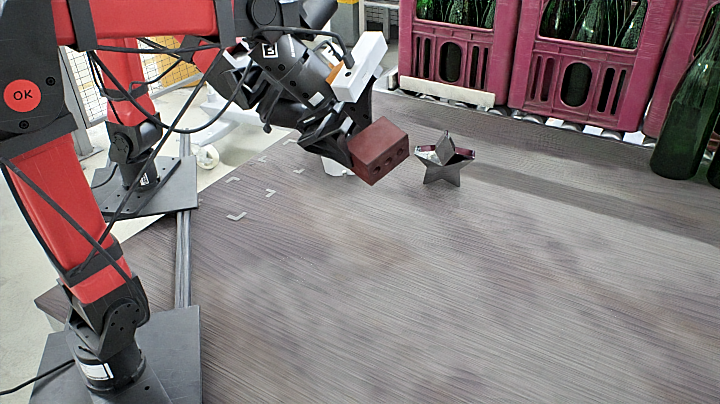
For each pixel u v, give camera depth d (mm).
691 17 1032
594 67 1178
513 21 1217
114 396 627
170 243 920
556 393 662
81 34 455
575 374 685
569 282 824
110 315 575
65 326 740
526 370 691
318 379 685
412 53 1394
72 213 518
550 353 713
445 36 1314
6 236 2011
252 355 718
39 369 674
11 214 2129
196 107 2941
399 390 669
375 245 906
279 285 829
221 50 558
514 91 1290
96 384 626
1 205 2182
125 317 588
